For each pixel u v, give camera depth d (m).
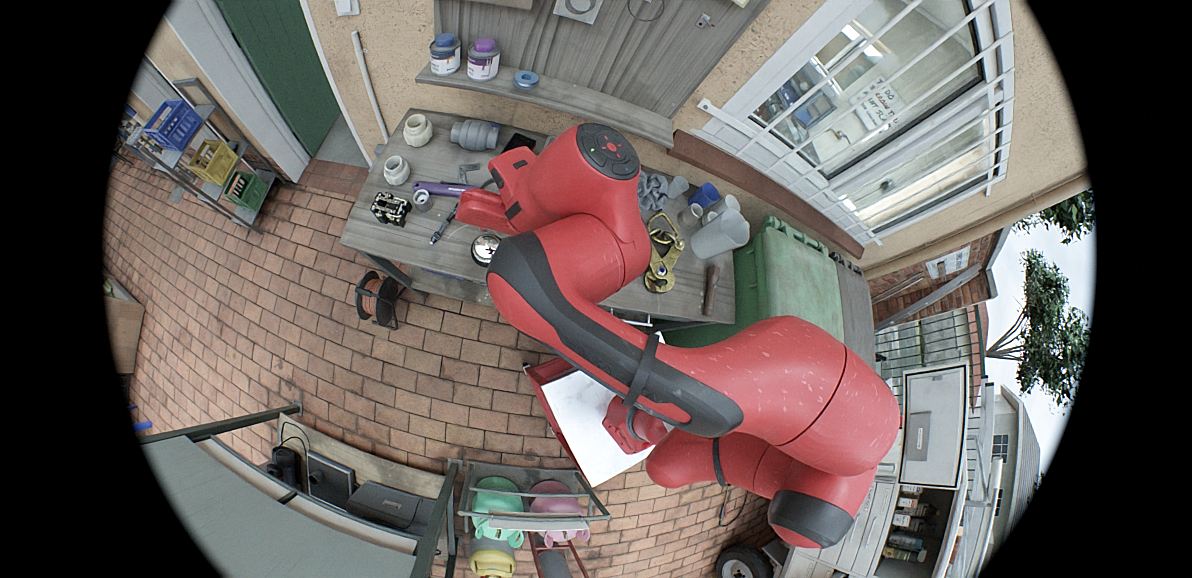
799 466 0.178
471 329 1.294
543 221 0.317
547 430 1.250
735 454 0.317
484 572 0.517
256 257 0.805
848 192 0.776
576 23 0.436
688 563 1.099
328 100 1.086
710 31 0.409
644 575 0.994
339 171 1.213
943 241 0.758
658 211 0.844
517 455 1.146
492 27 0.436
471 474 0.908
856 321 0.887
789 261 0.760
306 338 0.881
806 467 0.168
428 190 0.593
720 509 1.346
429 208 0.597
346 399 0.891
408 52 0.473
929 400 0.446
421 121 0.606
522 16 0.416
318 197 1.112
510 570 0.588
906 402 0.555
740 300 0.877
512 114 0.722
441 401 1.112
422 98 0.636
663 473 0.379
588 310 0.198
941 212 0.623
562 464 1.202
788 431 0.141
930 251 0.851
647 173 0.882
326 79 0.971
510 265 0.211
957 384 0.340
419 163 0.625
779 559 0.753
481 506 0.735
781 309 0.690
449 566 0.567
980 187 0.347
